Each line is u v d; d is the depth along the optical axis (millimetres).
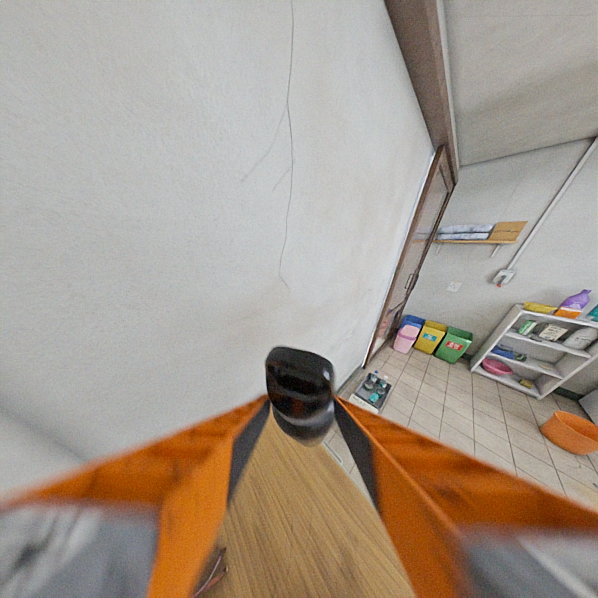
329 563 302
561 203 1282
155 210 242
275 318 521
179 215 263
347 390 1556
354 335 1215
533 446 1156
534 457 1095
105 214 212
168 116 218
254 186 328
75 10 155
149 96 202
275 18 257
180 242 277
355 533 334
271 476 411
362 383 1596
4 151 156
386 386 1568
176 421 403
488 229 1469
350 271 773
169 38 197
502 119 999
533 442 1180
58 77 161
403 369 1839
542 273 1440
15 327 196
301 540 324
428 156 930
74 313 224
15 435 214
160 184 236
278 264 447
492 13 548
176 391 374
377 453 54
